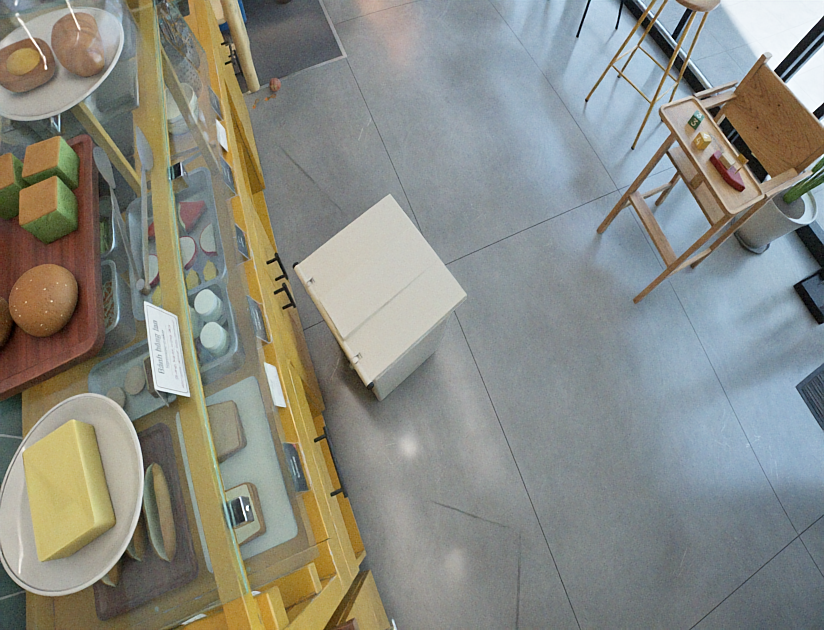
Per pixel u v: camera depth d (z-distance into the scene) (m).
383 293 1.336
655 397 1.784
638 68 2.531
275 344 0.919
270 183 2.089
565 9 2.703
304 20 2.549
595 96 2.400
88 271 0.408
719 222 1.402
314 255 1.384
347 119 2.244
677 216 2.126
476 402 1.758
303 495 0.801
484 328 1.867
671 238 2.075
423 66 2.408
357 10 2.592
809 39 1.623
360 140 2.194
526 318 1.889
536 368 1.814
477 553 1.560
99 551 0.329
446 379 1.786
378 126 2.231
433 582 1.520
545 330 1.873
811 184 1.721
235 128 1.526
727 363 1.849
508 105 2.324
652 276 1.991
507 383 1.789
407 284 1.353
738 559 1.549
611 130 2.309
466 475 1.659
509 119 2.286
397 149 2.180
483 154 2.190
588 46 2.569
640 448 1.706
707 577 1.525
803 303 1.982
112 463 0.358
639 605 1.491
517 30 2.577
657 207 2.138
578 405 1.765
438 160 2.164
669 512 1.615
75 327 0.396
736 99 1.427
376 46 2.462
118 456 0.360
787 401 1.791
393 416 1.728
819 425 1.755
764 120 1.354
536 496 1.637
